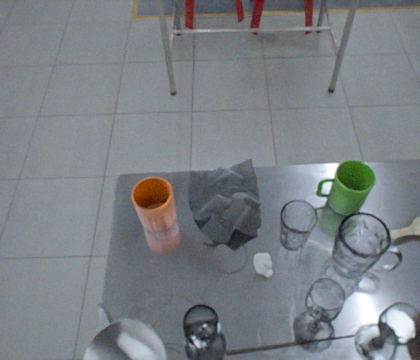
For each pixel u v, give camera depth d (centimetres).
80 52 245.4
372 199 94.6
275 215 93.1
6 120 216.2
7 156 202.5
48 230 178.6
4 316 158.2
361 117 209.2
